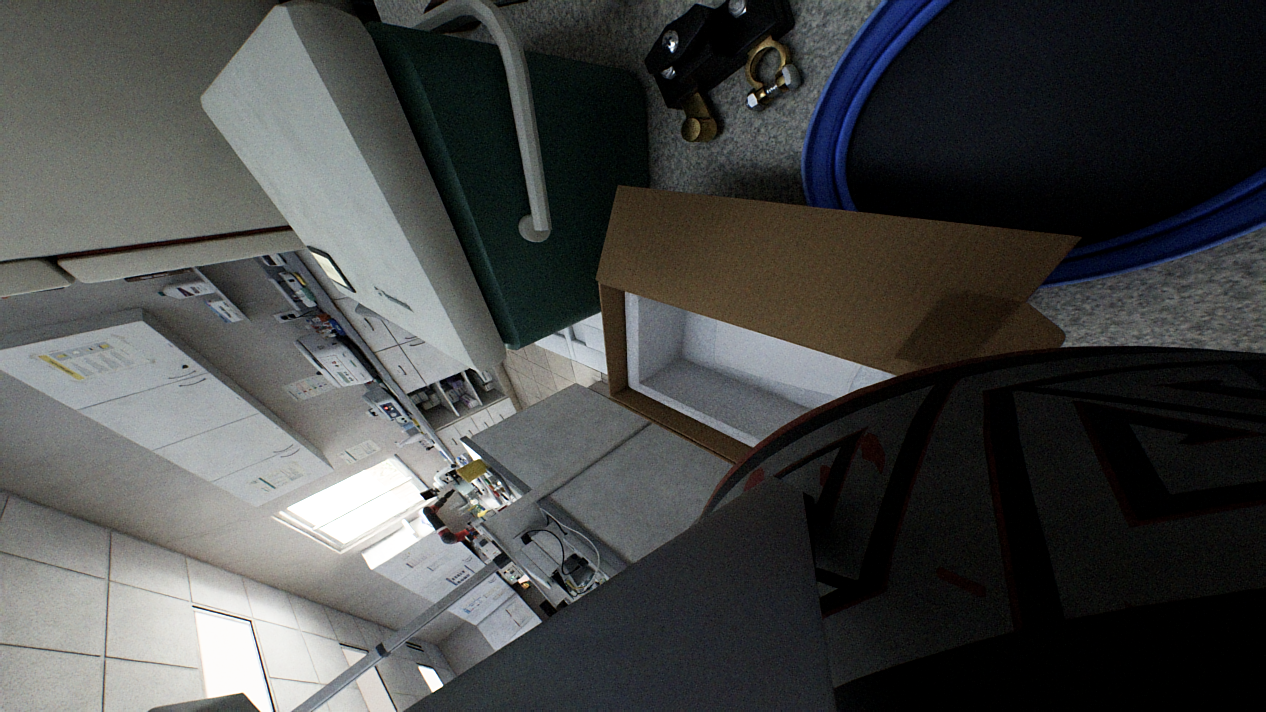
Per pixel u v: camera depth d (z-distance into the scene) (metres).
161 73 0.384
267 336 2.524
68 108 0.358
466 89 0.186
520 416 2.118
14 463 2.020
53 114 0.354
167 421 2.144
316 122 0.174
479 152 0.204
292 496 3.169
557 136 0.233
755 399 0.338
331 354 2.361
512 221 0.236
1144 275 0.173
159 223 0.430
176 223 0.439
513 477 1.728
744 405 0.330
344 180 0.198
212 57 0.401
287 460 2.709
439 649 5.884
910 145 0.194
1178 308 0.172
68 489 2.211
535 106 0.215
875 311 0.163
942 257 0.145
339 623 3.915
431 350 2.796
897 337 0.160
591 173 0.264
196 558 2.878
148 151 0.401
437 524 3.321
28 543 1.918
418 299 0.246
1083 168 0.163
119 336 1.863
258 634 2.788
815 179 0.217
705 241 0.204
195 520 2.750
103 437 2.209
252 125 0.247
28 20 0.326
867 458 0.055
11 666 1.487
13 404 1.923
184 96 0.400
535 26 0.293
